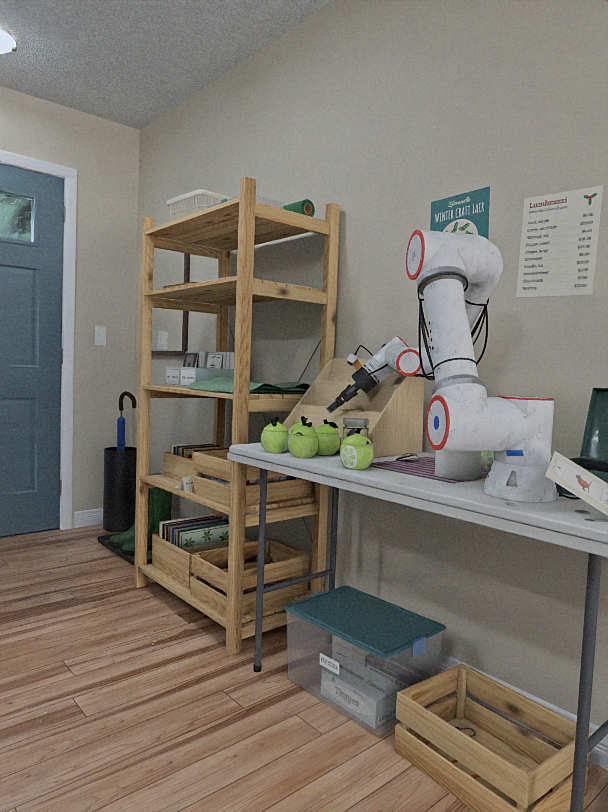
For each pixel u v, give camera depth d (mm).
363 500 2097
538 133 1581
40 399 3217
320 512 2186
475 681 1598
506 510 1097
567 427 1528
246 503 2037
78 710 1610
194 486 2182
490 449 1188
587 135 1480
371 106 2050
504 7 1653
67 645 1978
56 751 1436
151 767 1393
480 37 1714
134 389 3572
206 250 2631
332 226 2127
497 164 1676
